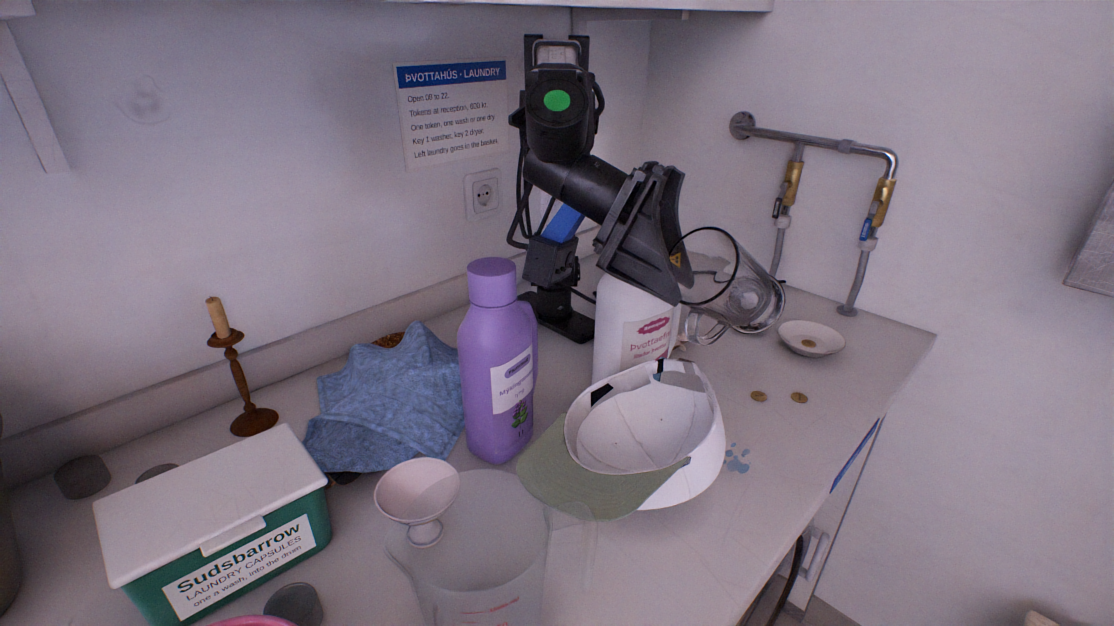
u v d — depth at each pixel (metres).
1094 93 0.752
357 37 0.747
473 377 0.621
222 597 0.508
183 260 0.693
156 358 0.711
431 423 0.711
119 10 0.568
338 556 0.568
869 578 1.281
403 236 0.914
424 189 0.910
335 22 0.720
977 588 1.111
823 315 1.045
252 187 0.720
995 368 0.951
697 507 0.634
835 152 1.006
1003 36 0.795
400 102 0.821
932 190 0.923
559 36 0.999
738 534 0.602
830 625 1.402
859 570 1.293
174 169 0.652
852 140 0.938
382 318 0.921
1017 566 1.043
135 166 0.624
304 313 0.836
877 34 0.899
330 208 0.806
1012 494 1.004
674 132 1.221
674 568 0.564
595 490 0.536
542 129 0.474
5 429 0.625
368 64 0.771
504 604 0.396
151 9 0.586
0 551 0.487
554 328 0.968
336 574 0.550
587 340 0.943
